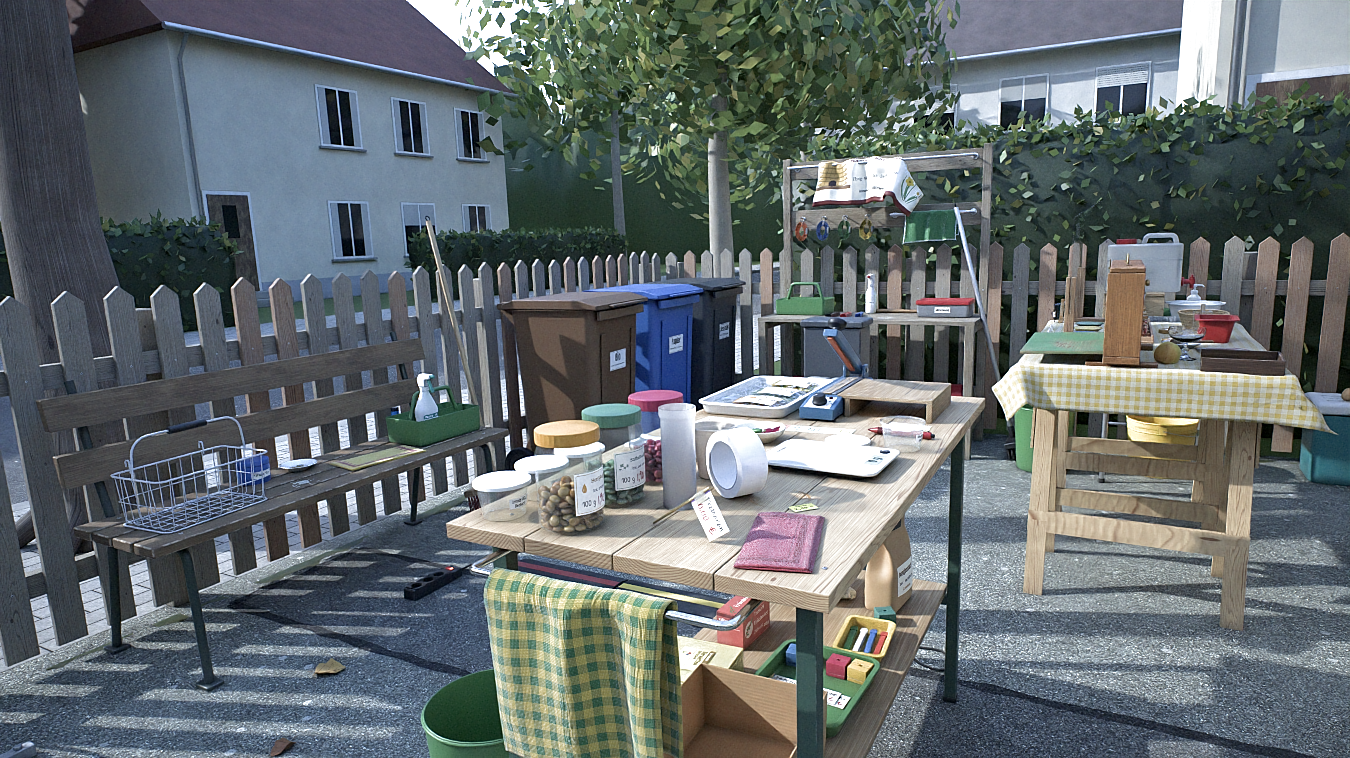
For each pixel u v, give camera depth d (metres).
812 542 1.064
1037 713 1.986
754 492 1.273
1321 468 3.590
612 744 1.057
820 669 1.027
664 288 4.290
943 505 3.498
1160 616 2.452
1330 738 1.854
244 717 2.091
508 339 4.094
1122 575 2.745
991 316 4.472
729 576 0.985
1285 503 3.375
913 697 2.073
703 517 1.097
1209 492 3.064
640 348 4.227
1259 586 2.627
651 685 0.977
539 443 1.127
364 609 2.689
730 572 0.996
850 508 1.210
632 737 1.027
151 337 2.638
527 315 3.772
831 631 1.819
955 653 2.017
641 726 0.990
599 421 1.223
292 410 2.867
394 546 3.248
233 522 2.267
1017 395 2.470
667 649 1.003
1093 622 2.430
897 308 4.715
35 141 3.217
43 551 2.352
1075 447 3.540
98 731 2.053
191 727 2.056
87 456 2.301
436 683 2.221
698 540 1.104
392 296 3.426
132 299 2.525
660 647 0.968
